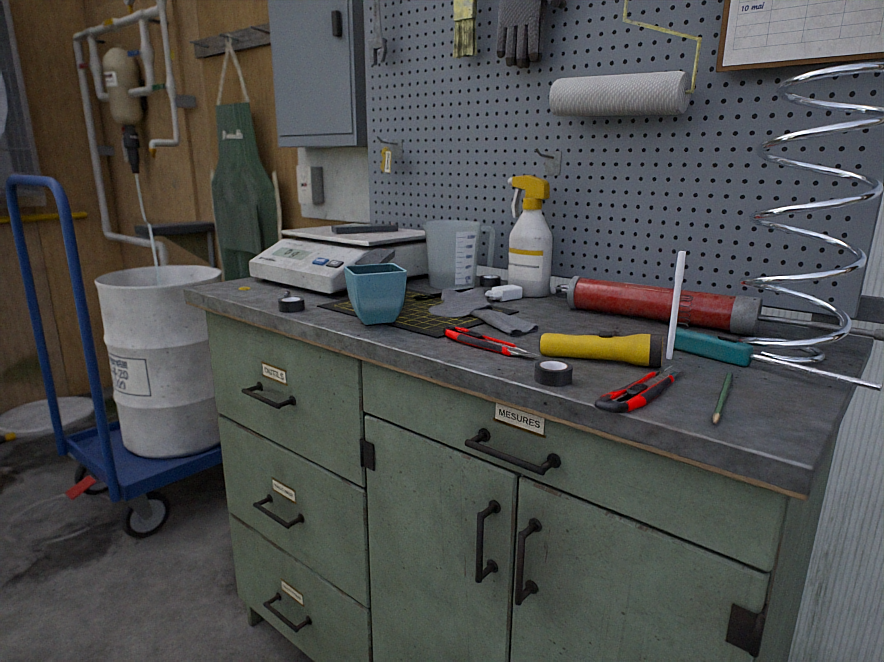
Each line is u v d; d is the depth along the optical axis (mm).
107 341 1851
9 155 2420
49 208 2722
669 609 678
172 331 1819
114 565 1727
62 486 2141
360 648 1139
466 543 878
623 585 712
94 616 1534
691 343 819
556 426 725
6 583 1650
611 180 1105
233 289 1216
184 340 1844
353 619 1133
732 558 626
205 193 2345
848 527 1055
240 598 1601
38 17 2555
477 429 813
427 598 968
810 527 885
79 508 2007
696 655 668
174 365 1847
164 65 2302
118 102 2378
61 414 2690
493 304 1106
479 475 829
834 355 825
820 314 949
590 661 771
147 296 1766
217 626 1504
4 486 2138
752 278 778
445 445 870
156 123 2443
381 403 936
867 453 1011
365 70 1450
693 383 716
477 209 1320
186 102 2216
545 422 735
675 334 835
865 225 869
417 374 823
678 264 766
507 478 796
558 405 680
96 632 1482
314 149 1829
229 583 1657
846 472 1038
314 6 1550
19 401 2778
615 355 774
